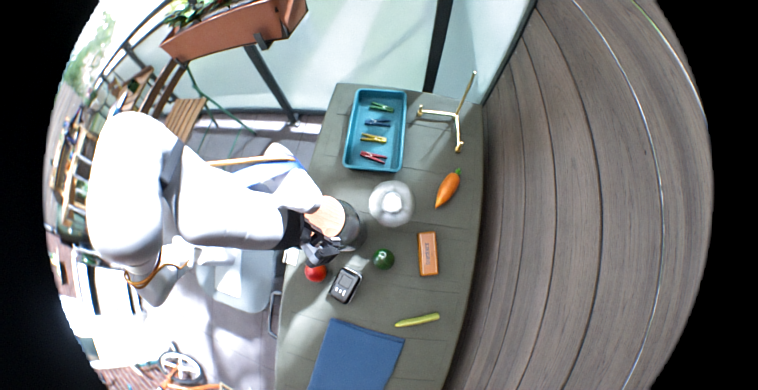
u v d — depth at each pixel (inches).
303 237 10.60
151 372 20.35
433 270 21.57
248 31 17.14
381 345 20.48
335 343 20.67
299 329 21.28
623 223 6.18
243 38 18.15
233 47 19.46
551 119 14.56
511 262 18.69
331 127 27.38
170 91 25.10
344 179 25.52
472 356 19.60
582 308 7.69
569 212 11.55
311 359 20.28
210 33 16.13
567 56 10.87
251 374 36.17
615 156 7.19
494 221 24.99
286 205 8.33
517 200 20.03
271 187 8.61
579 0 6.59
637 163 5.31
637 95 4.53
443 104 27.68
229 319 40.25
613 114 7.03
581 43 8.59
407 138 26.53
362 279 22.74
